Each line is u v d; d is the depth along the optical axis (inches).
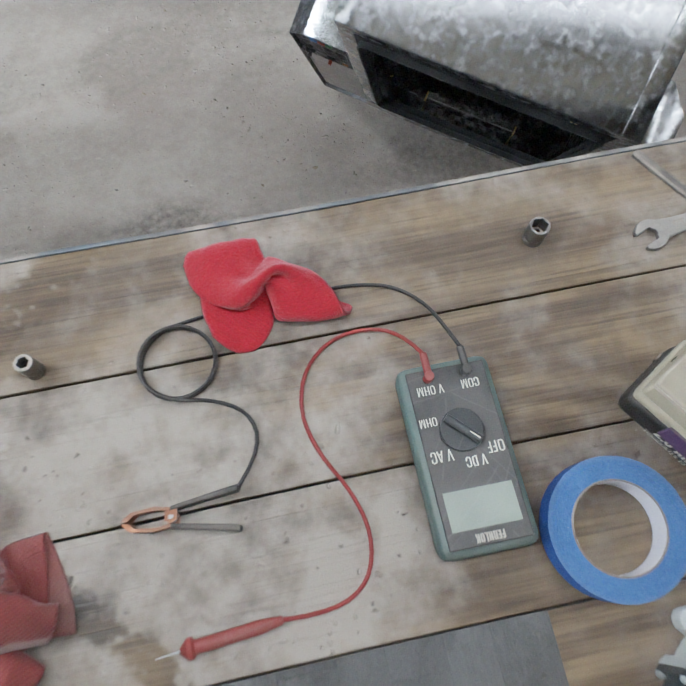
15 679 19.97
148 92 70.70
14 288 25.13
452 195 26.61
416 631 21.41
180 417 23.58
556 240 25.99
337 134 69.29
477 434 21.50
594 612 21.66
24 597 20.37
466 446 21.67
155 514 22.51
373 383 24.04
